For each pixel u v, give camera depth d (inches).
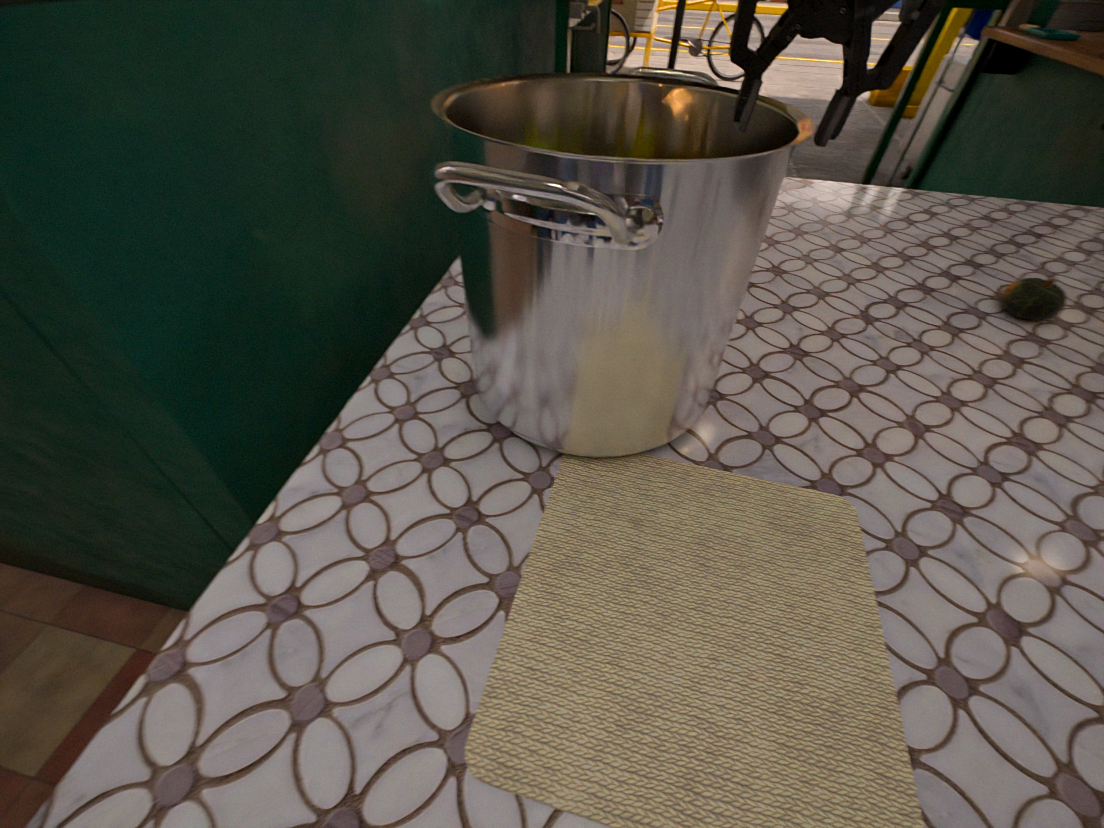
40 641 44.25
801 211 39.18
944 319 28.31
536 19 63.36
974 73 97.43
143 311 19.85
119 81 17.56
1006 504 18.95
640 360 15.63
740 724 13.24
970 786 12.52
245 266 24.48
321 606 15.39
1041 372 24.97
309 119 27.03
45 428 25.66
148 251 19.63
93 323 18.47
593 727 13.10
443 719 13.28
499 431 21.00
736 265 14.71
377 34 31.62
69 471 28.97
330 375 33.03
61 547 40.63
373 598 15.62
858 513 18.46
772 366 24.73
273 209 25.62
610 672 14.09
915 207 40.43
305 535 17.17
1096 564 17.19
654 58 268.28
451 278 30.15
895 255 34.03
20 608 46.31
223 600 15.45
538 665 14.17
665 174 11.70
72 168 16.63
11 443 27.99
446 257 48.47
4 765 37.73
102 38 16.83
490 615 15.33
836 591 16.04
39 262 16.76
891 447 20.95
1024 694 14.11
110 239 18.18
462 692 13.76
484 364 18.59
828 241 35.35
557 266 13.65
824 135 15.56
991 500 19.07
